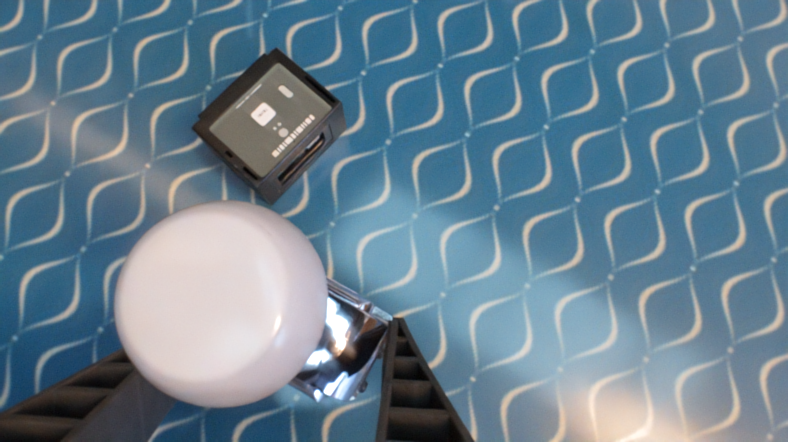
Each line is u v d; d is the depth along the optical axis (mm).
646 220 241
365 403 223
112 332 230
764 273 235
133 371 145
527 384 225
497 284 234
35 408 131
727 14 264
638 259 237
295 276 96
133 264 95
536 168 246
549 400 223
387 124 251
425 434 131
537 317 231
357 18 264
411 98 254
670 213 241
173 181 245
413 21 263
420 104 253
